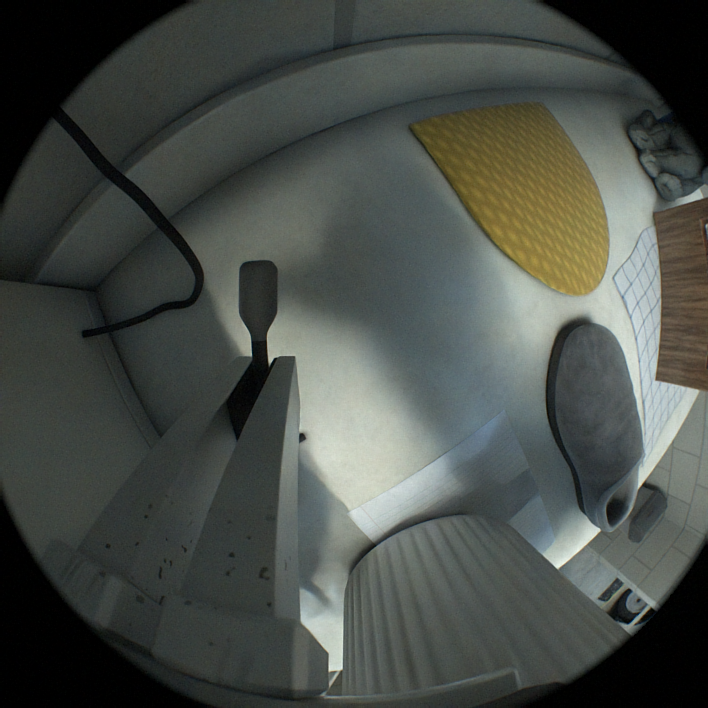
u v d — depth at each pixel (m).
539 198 0.214
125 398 0.182
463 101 0.208
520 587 0.119
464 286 0.221
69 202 0.103
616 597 1.707
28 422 0.077
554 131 0.209
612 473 0.180
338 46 0.122
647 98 0.229
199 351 0.204
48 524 0.060
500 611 0.103
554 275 0.219
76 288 0.162
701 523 0.576
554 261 0.218
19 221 0.071
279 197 0.201
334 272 0.210
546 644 0.067
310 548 0.226
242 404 0.088
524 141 0.207
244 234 0.201
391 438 0.224
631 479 0.212
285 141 0.189
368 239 0.211
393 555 0.191
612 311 0.241
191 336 0.203
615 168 0.232
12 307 0.082
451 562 0.159
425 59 0.141
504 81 0.193
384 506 0.228
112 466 0.134
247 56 0.099
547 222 0.216
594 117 0.224
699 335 0.181
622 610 1.477
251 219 0.201
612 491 0.183
